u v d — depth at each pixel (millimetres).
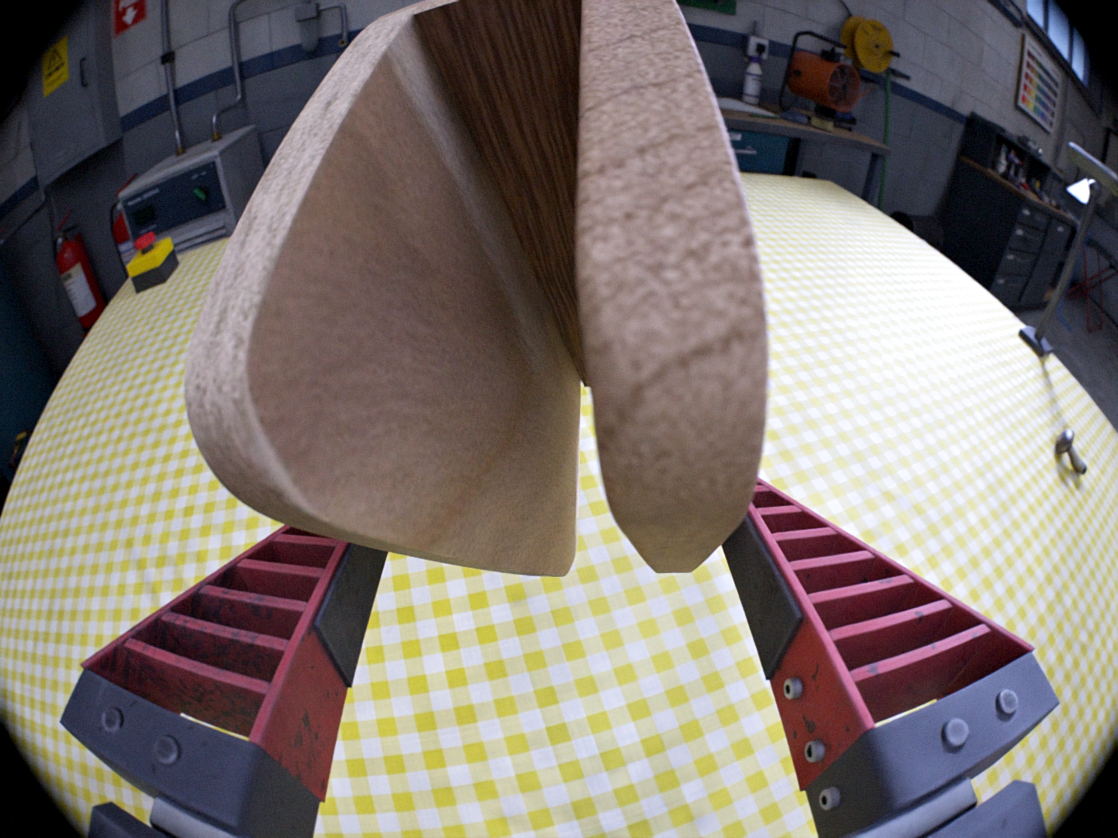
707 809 178
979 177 1844
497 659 239
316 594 63
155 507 287
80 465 305
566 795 186
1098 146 1957
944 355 452
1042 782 122
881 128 1757
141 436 338
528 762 199
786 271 555
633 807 181
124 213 855
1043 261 2005
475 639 246
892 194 2064
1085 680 164
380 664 231
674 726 212
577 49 74
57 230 923
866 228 717
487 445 106
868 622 57
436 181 82
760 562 76
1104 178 263
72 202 963
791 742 57
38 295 1084
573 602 264
